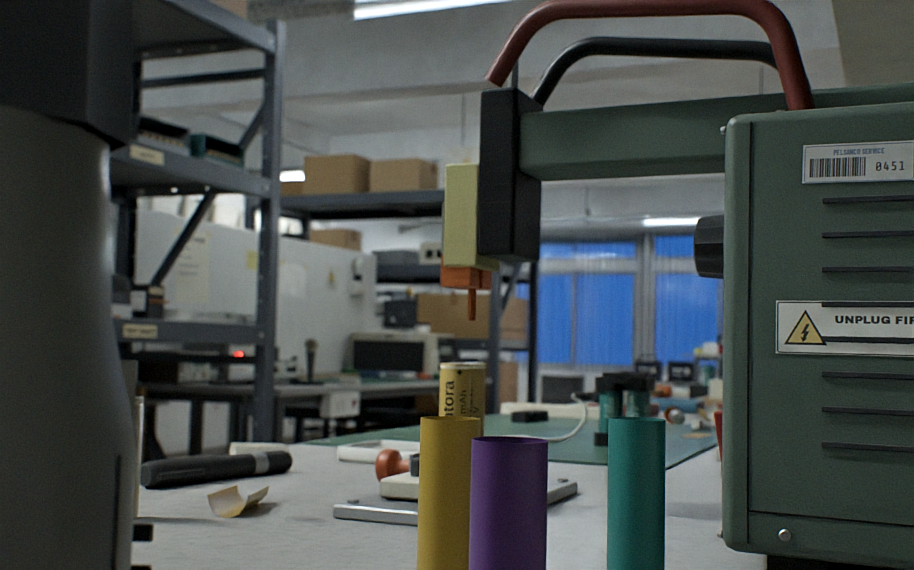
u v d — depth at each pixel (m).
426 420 0.352
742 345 0.425
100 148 0.197
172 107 6.571
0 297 0.170
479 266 0.600
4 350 0.168
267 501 0.604
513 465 0.269
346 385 3.540
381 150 9.938
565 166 0.575
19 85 0.175
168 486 0.654
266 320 3.058
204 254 3.791
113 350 0.199
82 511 0.178
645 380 0.967
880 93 0.510
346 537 0.497
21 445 0.167
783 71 0.503
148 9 2.907
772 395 0.419
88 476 0.180
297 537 0.495
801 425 0.413
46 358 0.175
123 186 3.291
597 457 0.874
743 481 0.421
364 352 4.665
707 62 5.255
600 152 0.566
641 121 0.558
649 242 12.464
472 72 5.719
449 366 0.585
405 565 0.437
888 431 0.401
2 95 0.172
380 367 4.629
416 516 0.529
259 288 3.075
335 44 6.094
